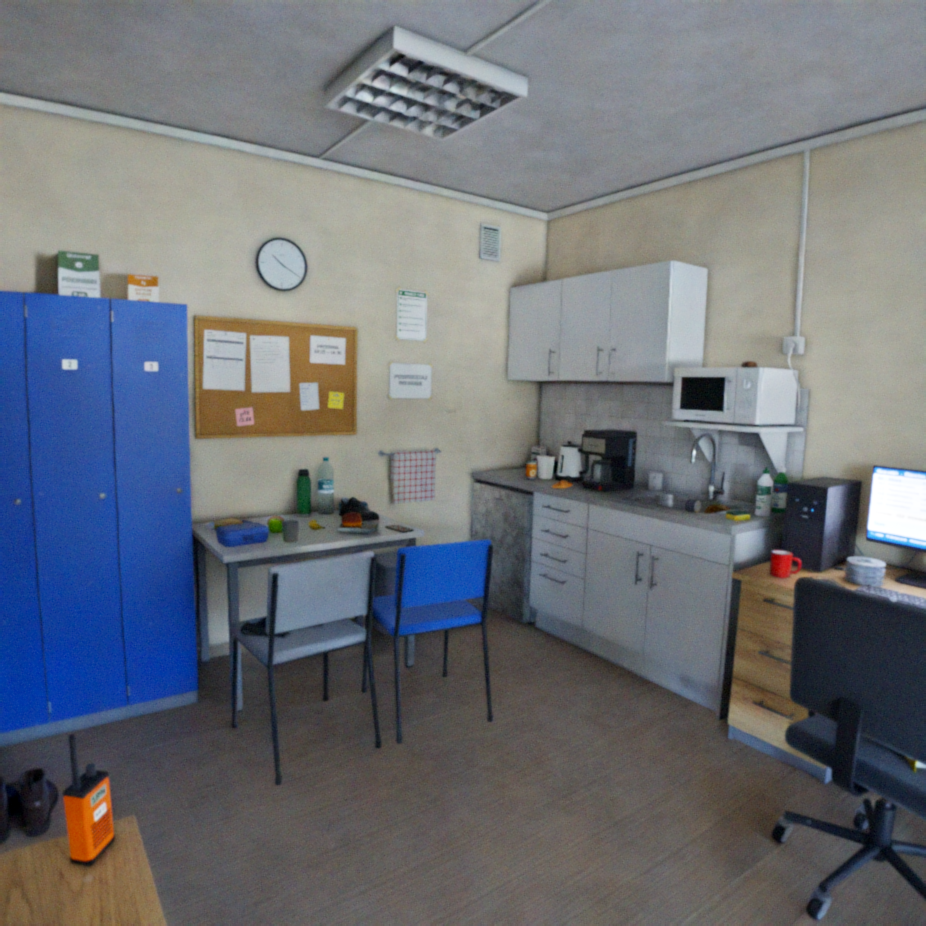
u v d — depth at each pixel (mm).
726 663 2781
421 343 3889
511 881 1841
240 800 2173
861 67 2195
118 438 2525
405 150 3237
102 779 856
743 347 3223
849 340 2792
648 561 3097
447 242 3917
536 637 3739
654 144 3048
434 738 2623
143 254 2940
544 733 2681
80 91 2547
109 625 2576
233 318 3202
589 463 4138
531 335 4078
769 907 1736
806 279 2936
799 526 2601
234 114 2805
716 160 3222
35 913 743
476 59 2275
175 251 3021
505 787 2301
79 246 2780
